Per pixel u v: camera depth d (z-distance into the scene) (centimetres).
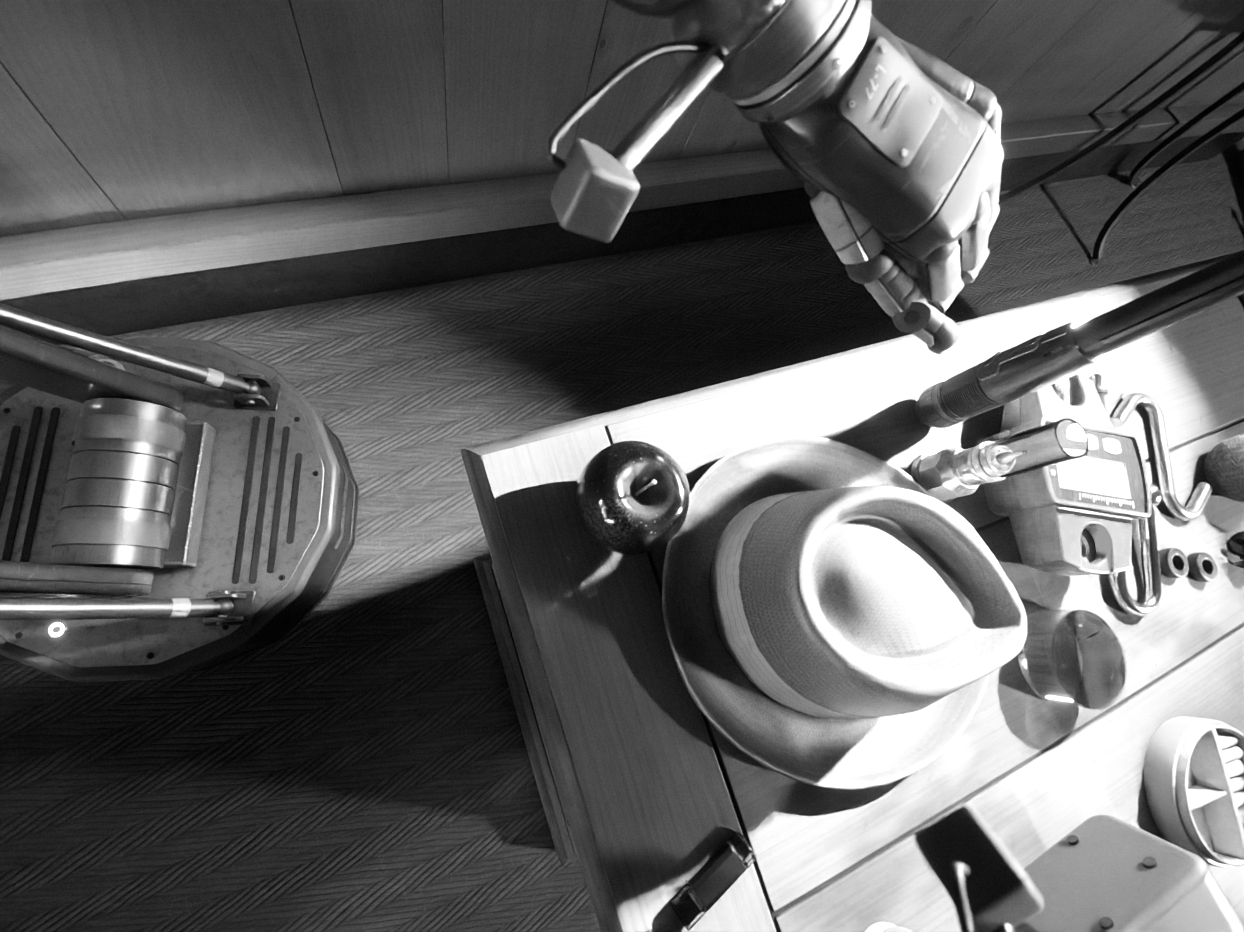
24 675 95.5
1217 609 57.7
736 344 147.4
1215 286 32.6
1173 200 210.8
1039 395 52.3
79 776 94.0
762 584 38.5
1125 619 54.5
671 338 143.0
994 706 48.6
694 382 141.5
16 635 76.9
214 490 87.3
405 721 107.8
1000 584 38.6
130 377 76.9
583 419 46.7
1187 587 57.4
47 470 82.6
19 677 95.3
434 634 112.7
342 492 97.1
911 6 102.9
